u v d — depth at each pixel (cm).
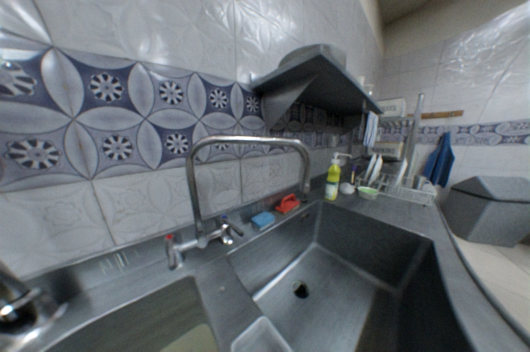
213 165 46.9
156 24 29.1
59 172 24.0
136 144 32.5
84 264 26.8
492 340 19.0
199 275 34.5
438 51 142.1
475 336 19.2
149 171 35.4
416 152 178.8
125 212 33.3
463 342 19.2
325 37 75.1
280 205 65.8
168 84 34.1
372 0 124.4
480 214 114.8
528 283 89.0
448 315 22.4
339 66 32.9
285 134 67.3
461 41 129.4
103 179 29.3
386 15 160.8
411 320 33.2
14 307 18.9
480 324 20.4
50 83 21.0
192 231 43.5
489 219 112.1
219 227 49.9
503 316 21.3
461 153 142.3
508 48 114.7
